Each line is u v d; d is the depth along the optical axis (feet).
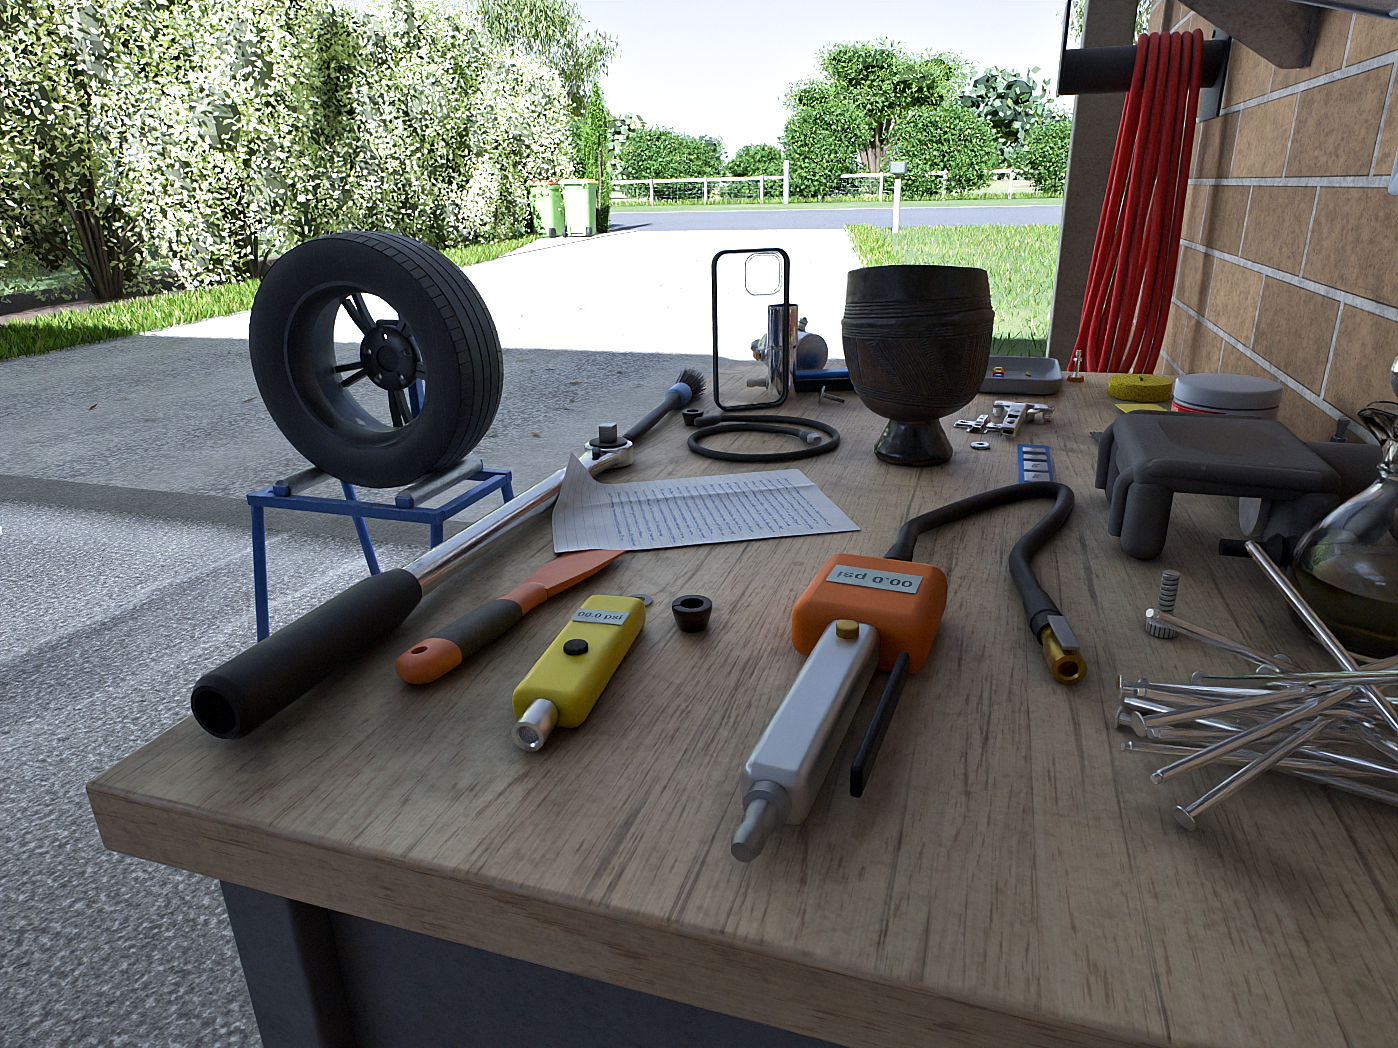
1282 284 2.812
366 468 7.315
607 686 1.399
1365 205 2.220
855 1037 0.915
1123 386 3.118
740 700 1.352
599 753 1.233
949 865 1.015
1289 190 2.827
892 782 1.158
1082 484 2.274
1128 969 0.875
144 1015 4.274
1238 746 1.056
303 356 7.378
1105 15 5.568
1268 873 0.992
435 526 6.805
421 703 1.365
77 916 4.879
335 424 7.480
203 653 7.687
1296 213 2.739
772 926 0.937
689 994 0.969
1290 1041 0.799
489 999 1.277
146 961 4.579
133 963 4.568
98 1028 4.213
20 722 6.727
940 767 1.185
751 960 0.924
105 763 6.208
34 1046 4.131
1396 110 2.091
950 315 2.227
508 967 1.240
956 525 2.022
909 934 0.923
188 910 4.902
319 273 6.836
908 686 1.378
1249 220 3.256
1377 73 2.220
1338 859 1.009
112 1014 4.284
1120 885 0.980
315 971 1.315
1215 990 0.851
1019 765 1.185
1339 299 2.333
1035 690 1.359
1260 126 3.224
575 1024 1.236
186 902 4.958
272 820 1.116
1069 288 6.153
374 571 8.849
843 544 1.931
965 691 1.361
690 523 2.068
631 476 2.427
